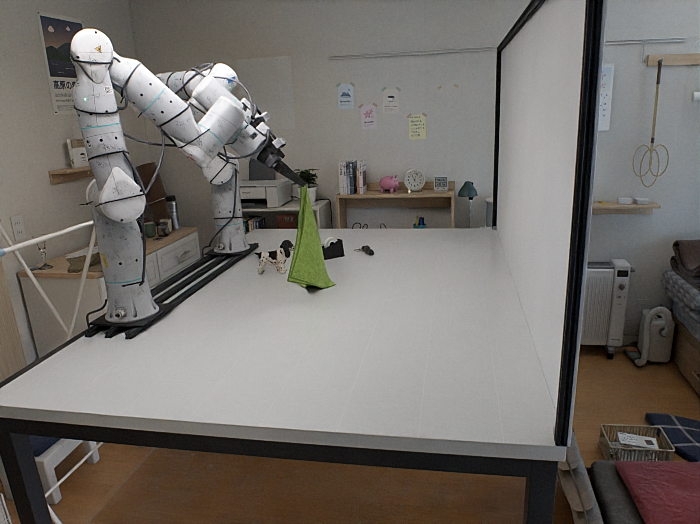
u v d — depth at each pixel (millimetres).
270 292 1857
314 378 1245
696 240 2962
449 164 3259
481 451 988
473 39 3027
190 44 3343
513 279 1860
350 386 1202
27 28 2542
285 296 1810
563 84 1020
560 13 1046
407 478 2242
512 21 2961
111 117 1389
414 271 2021
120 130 1422
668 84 2903
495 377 1212
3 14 2400
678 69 2871
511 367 1254
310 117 3336
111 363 1364
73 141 2790
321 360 1334
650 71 2901
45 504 1319
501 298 1702
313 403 1138
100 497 2194
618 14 2850
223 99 1592
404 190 3291
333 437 1038
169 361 1363
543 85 1253
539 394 1132
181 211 3696
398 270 2043
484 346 1370
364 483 2224
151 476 2318
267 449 1088
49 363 1377
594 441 2422
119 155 1420
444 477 2237
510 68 2005
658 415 2537
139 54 3424
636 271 3232
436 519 2008
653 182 3004
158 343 1475
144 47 3404
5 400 1196
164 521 2051
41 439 2176
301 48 3223
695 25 2794
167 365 1341
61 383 1268
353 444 1034
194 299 1819
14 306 2507
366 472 2292
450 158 3248
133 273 1558
